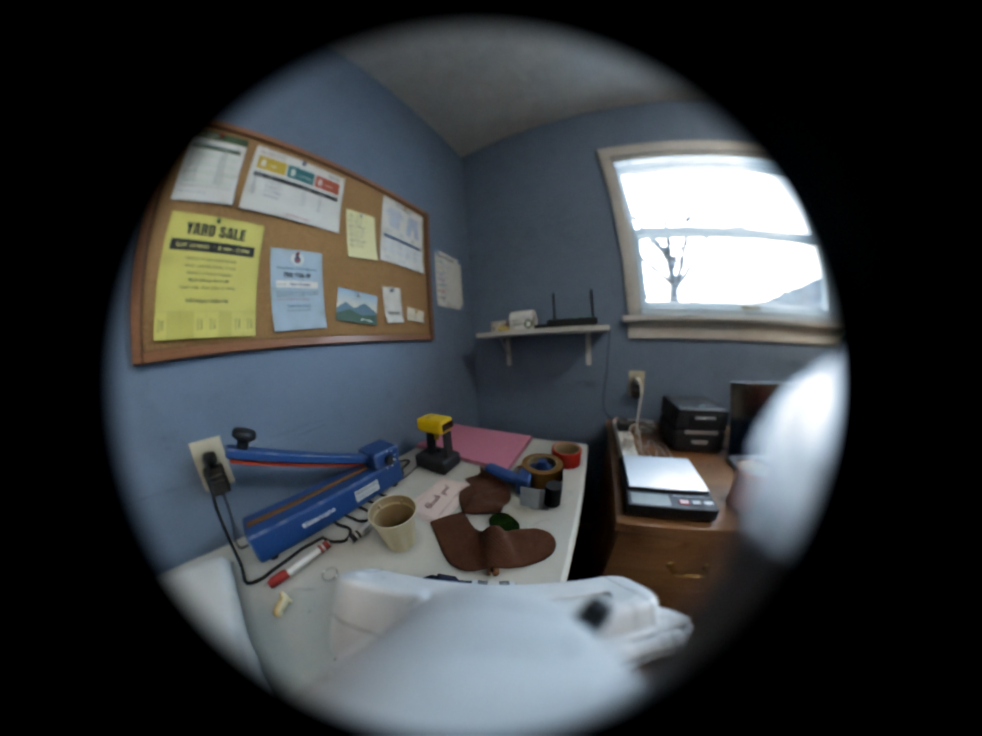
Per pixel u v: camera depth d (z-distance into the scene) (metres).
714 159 0.394
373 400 0.656
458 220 1.023
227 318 0.287
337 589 0.079
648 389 0.784
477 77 0.453
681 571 0.266
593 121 0.593
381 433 0.682
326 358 0.516
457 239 1.024
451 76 0.442
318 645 0.132
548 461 0.555
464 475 0.583
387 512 0.368
